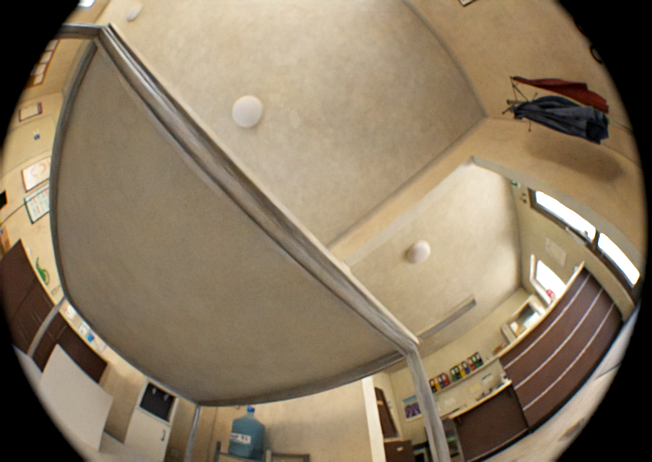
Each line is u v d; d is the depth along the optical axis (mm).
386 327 428
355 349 527
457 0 590
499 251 2372
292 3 1079
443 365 3167
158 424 666
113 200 305
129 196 305
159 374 783
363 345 519
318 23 1207
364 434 627
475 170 1836
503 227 2181
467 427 970
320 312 444
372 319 411
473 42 894
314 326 469
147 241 354
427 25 1130
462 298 2772
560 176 596
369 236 1862
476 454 626
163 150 273
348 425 716
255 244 361
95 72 150
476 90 1388
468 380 2513
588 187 372
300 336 488
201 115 1557
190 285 409
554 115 437
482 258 2408
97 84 170
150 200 313
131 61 168
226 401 825
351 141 1742
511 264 2526
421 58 1335
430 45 1251
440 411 2420
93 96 181
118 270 398
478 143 1465
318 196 1975
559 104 371
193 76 1358
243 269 386
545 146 767
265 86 1489
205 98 1484
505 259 2459
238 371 611
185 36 1111
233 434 747
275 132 1689
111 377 748
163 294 429
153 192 306
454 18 811
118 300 464
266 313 446
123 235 346
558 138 657
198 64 1305
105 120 220
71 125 189
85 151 238
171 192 309
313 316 451
